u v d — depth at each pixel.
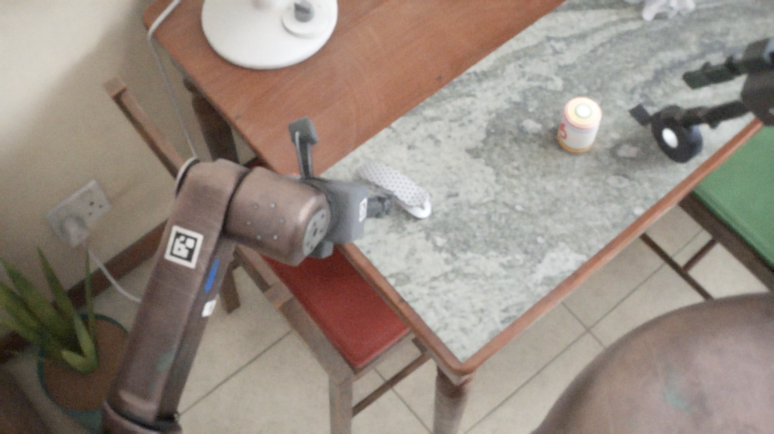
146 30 1.650
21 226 1.810
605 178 1.415
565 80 1.488
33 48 1.493
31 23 1.450
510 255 1.367
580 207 1.396
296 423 2.037
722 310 0.778
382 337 1.631
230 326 2.131
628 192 1.405
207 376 2.084
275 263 1.692
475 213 1.395
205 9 1.542
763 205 1.715
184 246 0.943
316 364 2.091
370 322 1.640
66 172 1.788
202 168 0.947
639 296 2.141
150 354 0.952
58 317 1.766
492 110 1.467
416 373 2.079
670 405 0.732
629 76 1.490
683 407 0.731
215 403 2.058
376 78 1.497
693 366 0.747
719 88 1.479
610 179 1.415
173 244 0.946
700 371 0.745
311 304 1.659
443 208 1.400
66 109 1.657
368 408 2.048
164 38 1.539
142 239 2.141
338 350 1.629
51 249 1.936
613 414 0.736
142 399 0.954
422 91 1.486
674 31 1.525
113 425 0.957
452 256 1.368
